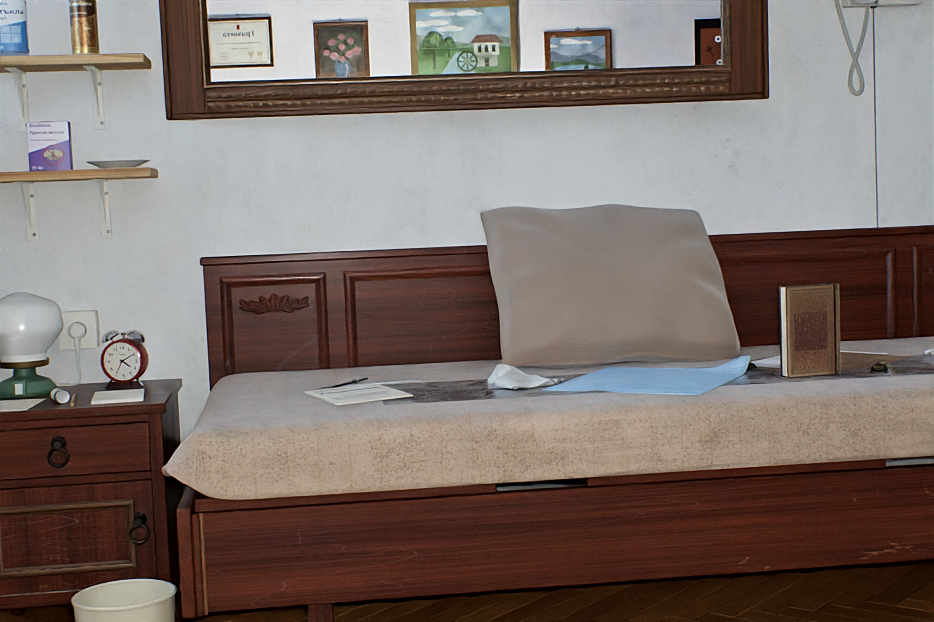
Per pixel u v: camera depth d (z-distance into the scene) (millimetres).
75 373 3083
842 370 2701
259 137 3093
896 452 2418
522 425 2336
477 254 3124
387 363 3118
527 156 3171
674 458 2371
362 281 3097
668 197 3219
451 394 2581
